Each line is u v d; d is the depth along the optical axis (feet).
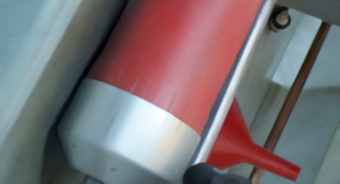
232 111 1.766
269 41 2.253
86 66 0.834
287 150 2.750
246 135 1.785
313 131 2.757
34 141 0.781
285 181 2.716
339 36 2.856
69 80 0.803
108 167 0.758
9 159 0.738
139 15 0.802
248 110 2.497
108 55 0.806
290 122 2.781
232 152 1.757
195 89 0.788
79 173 0.981
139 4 0.812
